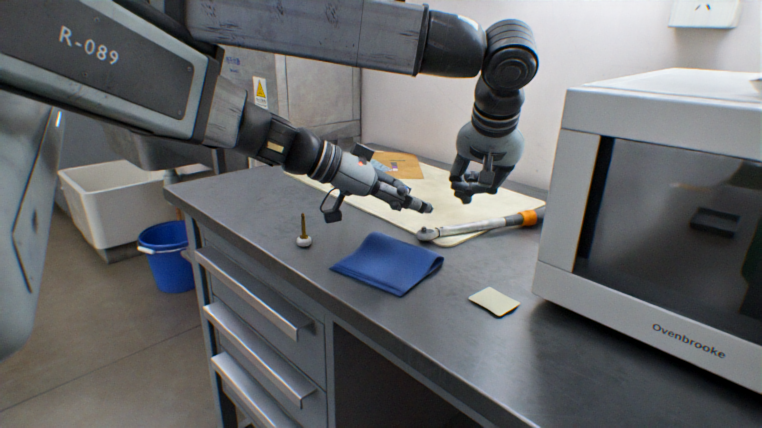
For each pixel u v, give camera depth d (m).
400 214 0.836
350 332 0.645
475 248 0.724
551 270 0.550
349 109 1.322
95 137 2.832
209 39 0.473
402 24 0.469
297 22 0.467
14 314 0.227
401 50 0.478
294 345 0.788
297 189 0.959
